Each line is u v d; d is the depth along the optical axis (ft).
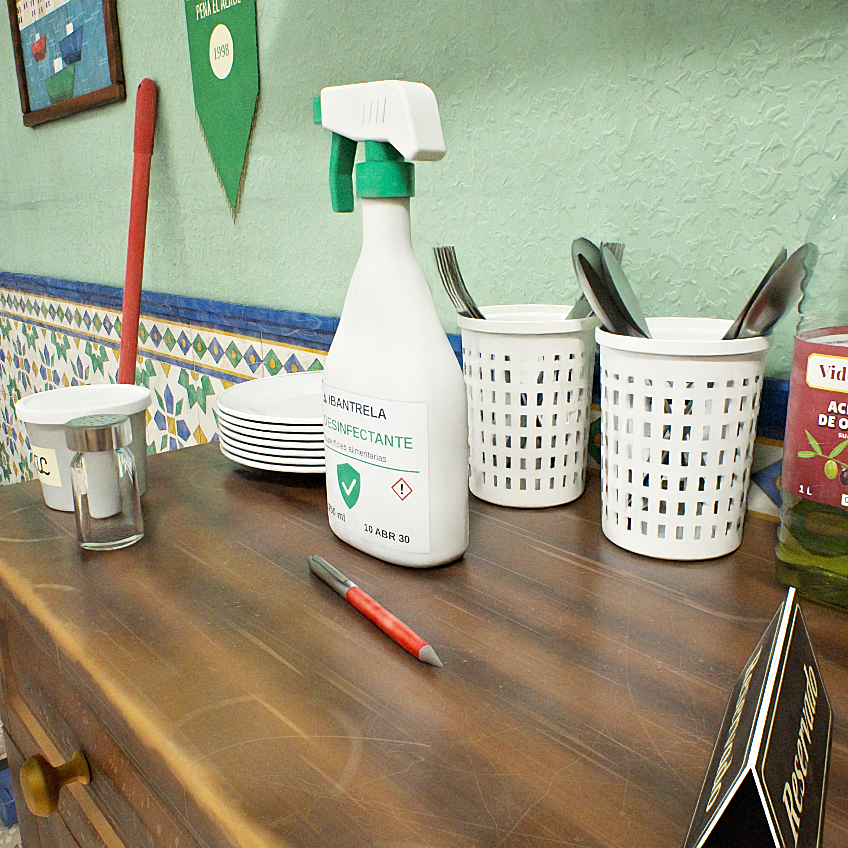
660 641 1.255
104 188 4.304
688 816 0.893
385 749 1.014
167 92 3.577
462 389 1.476
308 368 3.114
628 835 0.867
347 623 1.329
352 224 2.744
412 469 1.460
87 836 1.624
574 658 1.212
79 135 4.436
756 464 1.800
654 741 1.020
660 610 1.352
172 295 3.845
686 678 1.155
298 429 1.912
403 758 0.997
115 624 1.340
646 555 1.554
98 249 4.524
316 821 0.896
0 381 6.683
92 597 1.438
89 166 4.407
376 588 1.451
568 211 2.061
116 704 1.141
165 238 3.854
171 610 1.384
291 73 2.853
